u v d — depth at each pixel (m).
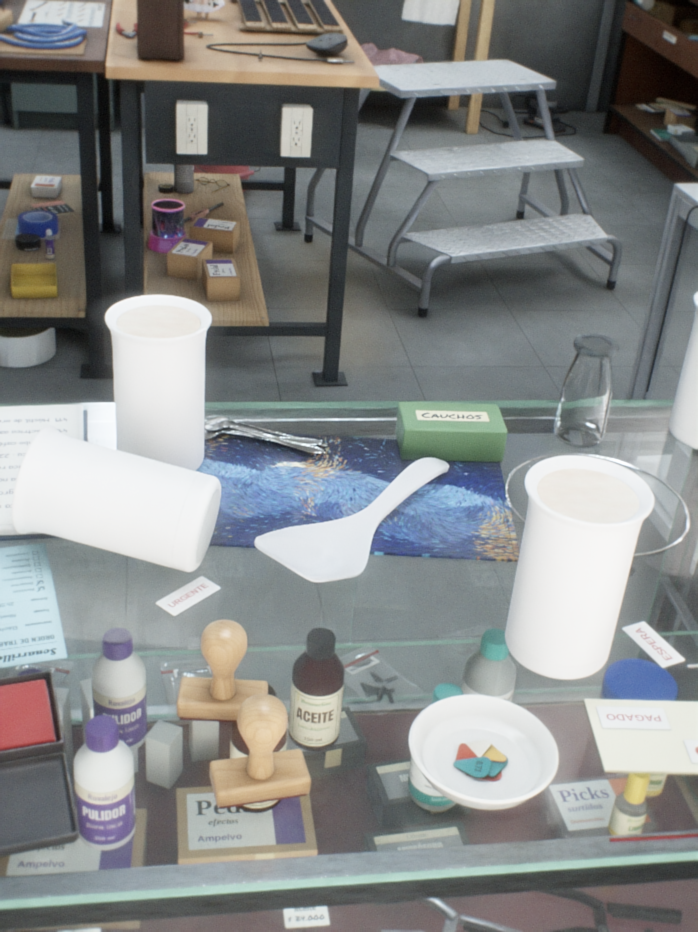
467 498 1.089
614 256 3.976
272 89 2.832
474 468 1.135
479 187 4.877
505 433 1.130
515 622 0.889
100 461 0.936
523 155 3.922
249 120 2.863
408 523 1.047
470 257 3.687
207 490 0.932
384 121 5.616
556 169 4.160
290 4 3.407
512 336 3.662
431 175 3.695
